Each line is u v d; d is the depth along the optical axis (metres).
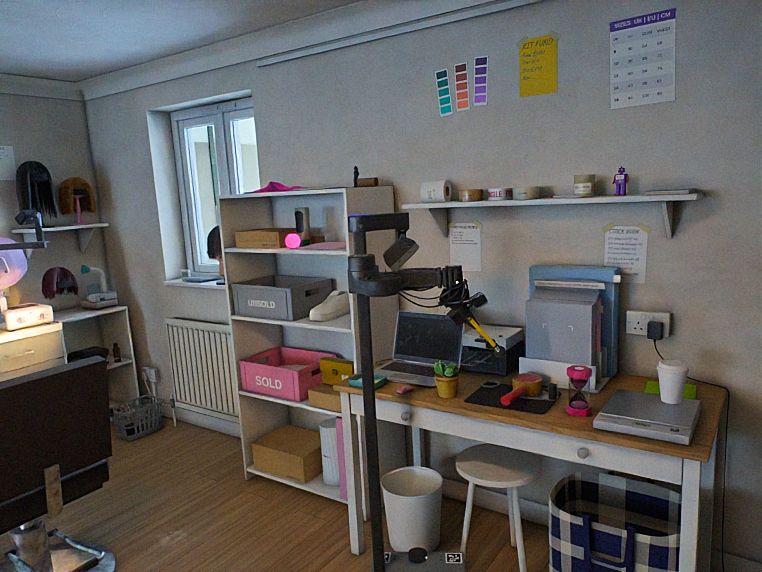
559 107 2.199
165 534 2.620
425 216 2.611
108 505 2.899
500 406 1.958
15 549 2.210
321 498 2.857
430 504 2.329
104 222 4.080
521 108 2.281
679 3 1.923
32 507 2.055
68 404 2.045
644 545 1.782
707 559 2.113
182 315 3.760
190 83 3.328
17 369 3.291
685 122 1.974
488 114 2.361
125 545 2.552
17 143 3.626
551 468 2.482
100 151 3.954
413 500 2.301
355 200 2.432
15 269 3.285
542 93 2.224
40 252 3.777
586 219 2.216
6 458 1.904
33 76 3.586
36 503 2.065
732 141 1.908
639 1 1.988
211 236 3.400
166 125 3.722
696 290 2.046
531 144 2.284
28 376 1.954
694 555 1.634
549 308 2.089
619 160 2.113
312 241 2.789
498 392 2.090
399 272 1.805
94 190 4.049
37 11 2.404
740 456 2.061
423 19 2.448
